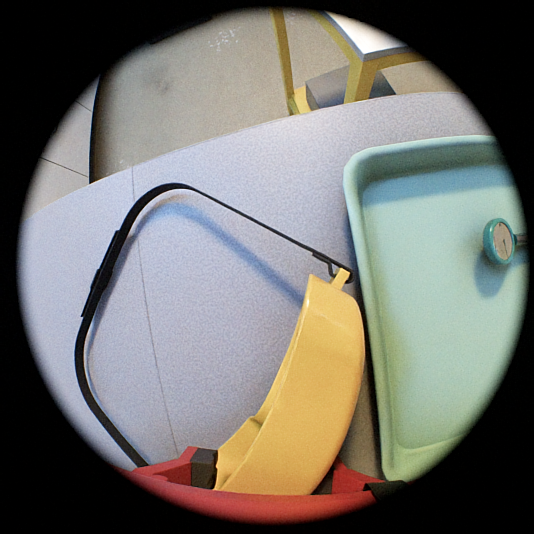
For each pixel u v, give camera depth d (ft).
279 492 0.232
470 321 0.365
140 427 0.476
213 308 0.452
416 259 0.386
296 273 0.426
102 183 0.511
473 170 0.370
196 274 0.460
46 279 0.540
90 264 0.510
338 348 0.227
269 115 3.542
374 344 0.344
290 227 0.431
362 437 0.396
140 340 0.479
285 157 0.436
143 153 3.927
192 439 0.453
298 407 0.232
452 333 0.370
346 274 0.294
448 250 0.376
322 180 0.423
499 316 0.355
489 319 0.358
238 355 0.441
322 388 0.228
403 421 0.379
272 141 0.442
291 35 3.526
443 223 0.379
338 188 0.418
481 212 0.366
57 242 0.534
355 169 0.356
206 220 0.460
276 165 0.439
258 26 3.643
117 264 0.495
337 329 0.232
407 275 0.388
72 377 0.516
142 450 0.475
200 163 0.466
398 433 0.379
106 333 0.496
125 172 0.500
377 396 0.341
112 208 0.503
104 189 0.509
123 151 4.013
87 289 0.509
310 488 0.227
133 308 0.484
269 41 3.591
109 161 4.066
